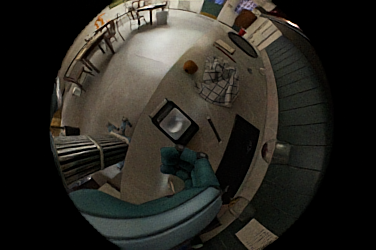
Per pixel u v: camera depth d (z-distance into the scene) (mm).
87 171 153
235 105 325
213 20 1824
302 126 132
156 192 227
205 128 286
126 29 944
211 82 285
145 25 1116
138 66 1080
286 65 217
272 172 214
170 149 73
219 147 294
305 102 116
